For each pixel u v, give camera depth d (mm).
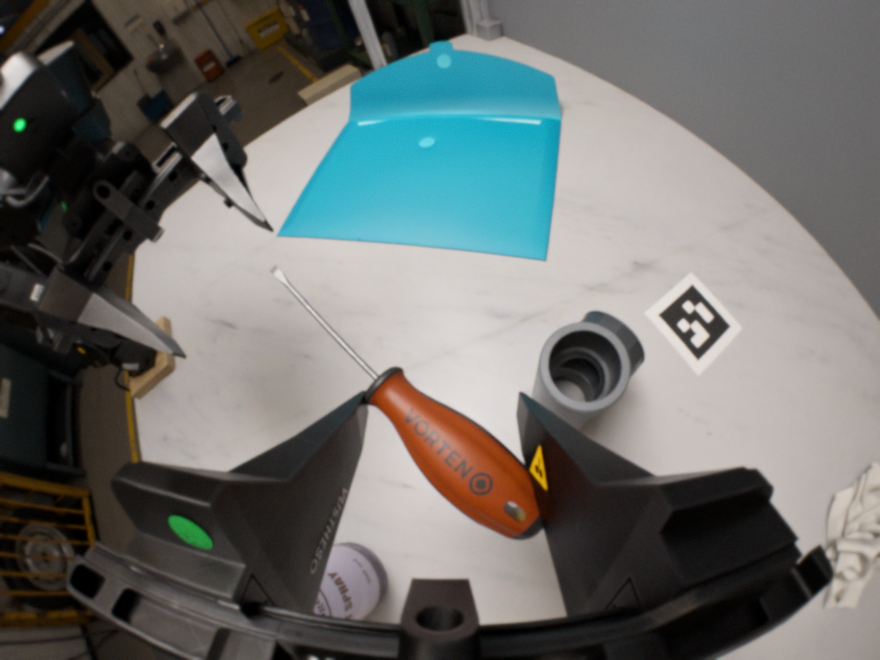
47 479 1381
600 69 426
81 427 1578
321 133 507
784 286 256
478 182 371
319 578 79
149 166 141
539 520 98
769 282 263
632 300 290
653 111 389
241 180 164
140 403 364
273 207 449
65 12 1657
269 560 58
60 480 1324
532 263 326
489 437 109
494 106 430
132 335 113
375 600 209
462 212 360
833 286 238
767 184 295
